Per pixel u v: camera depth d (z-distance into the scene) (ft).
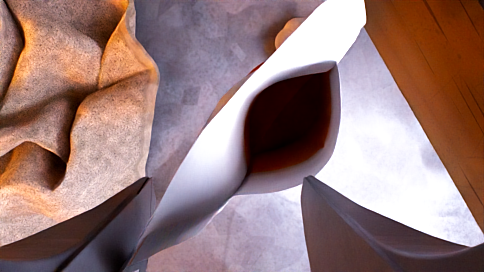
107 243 0.330
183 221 0.441
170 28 1.521
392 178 1.565
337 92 0.559
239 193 0.527
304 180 0.489
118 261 0.361
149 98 1.384
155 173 1.547
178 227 0.439
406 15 1.539
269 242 1.569
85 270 0.286
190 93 1.534
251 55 1.531
